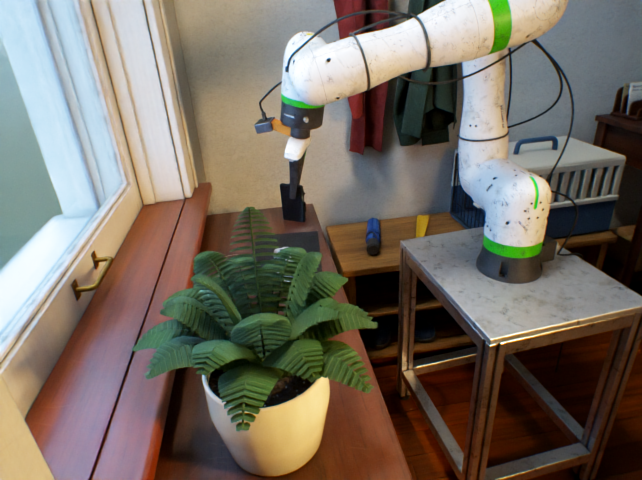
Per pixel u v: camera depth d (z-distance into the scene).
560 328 0.931
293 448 0.503
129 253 0.907
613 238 1.555
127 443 0.493
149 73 1.024
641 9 1.605
